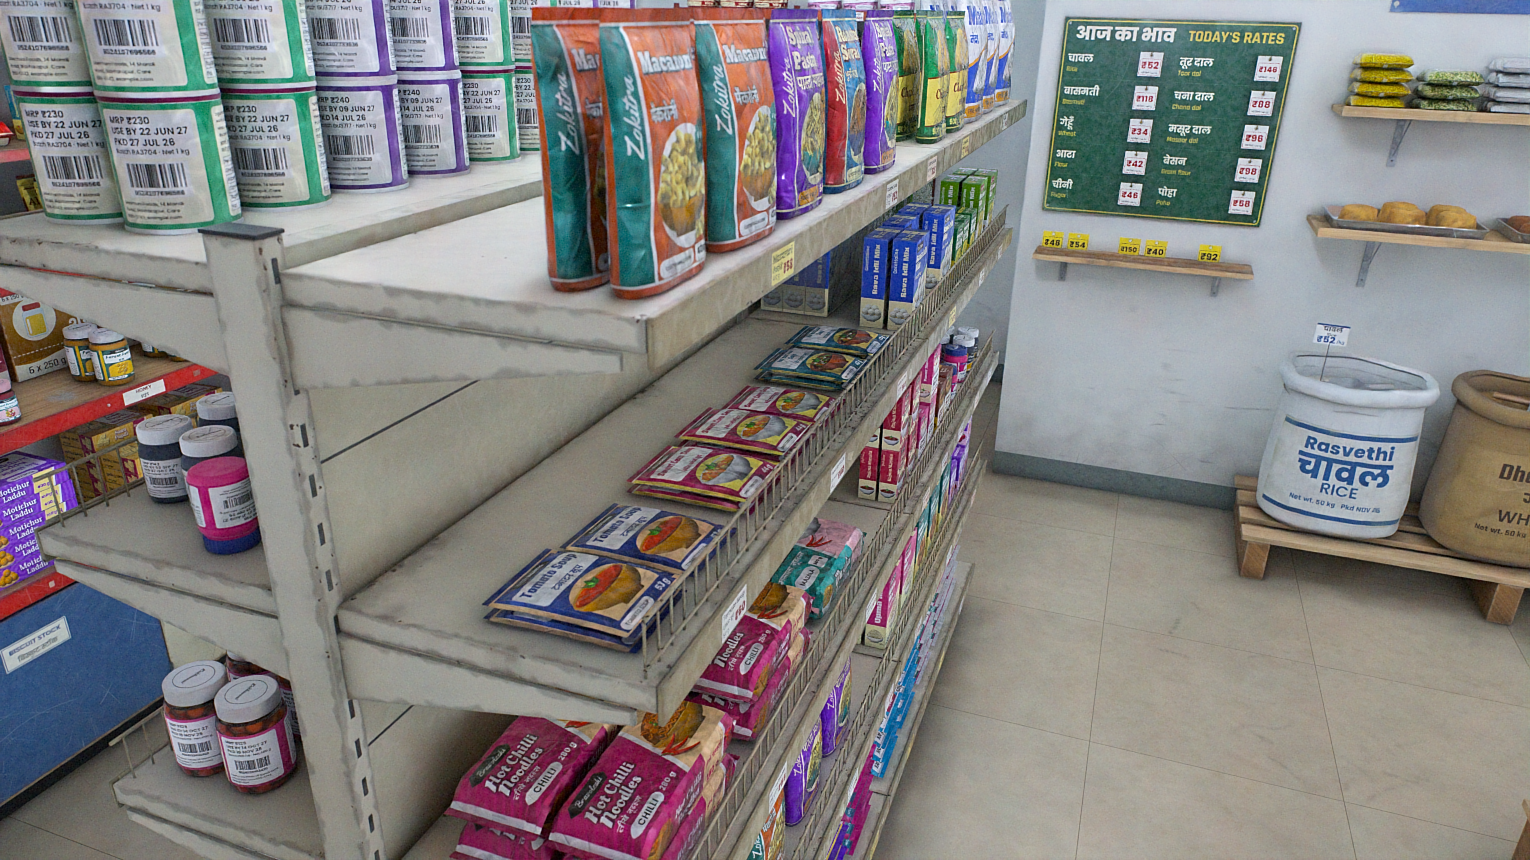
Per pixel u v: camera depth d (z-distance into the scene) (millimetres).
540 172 1275
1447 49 3175
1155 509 3928
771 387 1531
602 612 931
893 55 1431
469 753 1272
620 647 921
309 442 920
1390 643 3120
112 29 904
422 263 892
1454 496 3249
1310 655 3053
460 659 950
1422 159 3301
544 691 920
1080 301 3839
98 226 1004
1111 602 3304
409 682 980
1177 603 3306
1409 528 3497
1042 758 2609
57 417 2252
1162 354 3805
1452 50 3171
